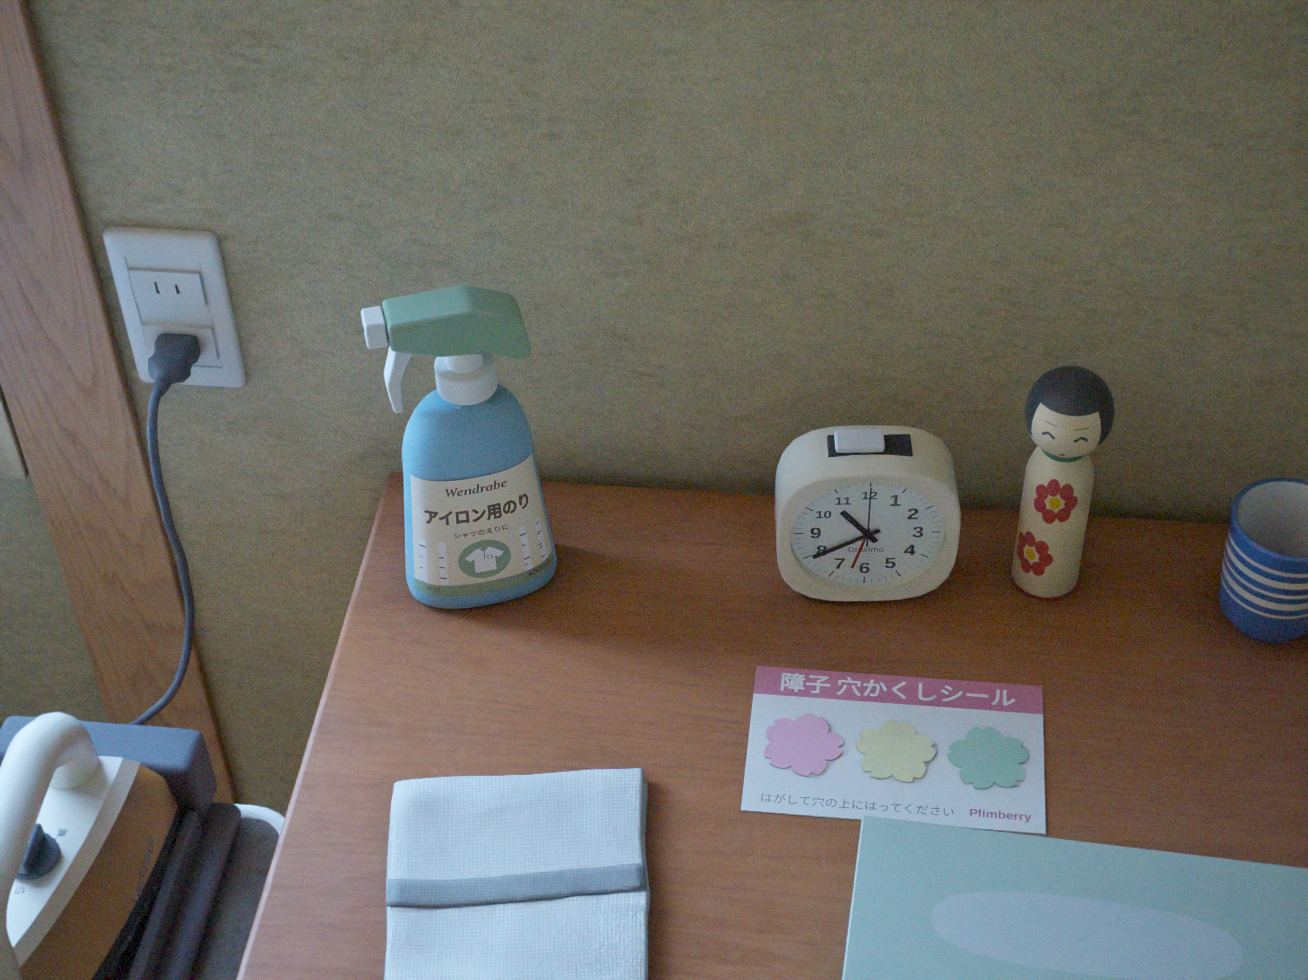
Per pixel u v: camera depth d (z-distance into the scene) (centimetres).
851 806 114.1
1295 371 122.2
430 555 122.2
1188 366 122.8
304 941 108.8
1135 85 110.1
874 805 114.1
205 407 134.5
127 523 141.8
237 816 126.8
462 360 114.3
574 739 118.1
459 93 115.5
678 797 115.0
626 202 119.3
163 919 119.2
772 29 110.3
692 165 117.0
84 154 121.4
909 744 117.0
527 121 116.2
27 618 151.5
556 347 127.5
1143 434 126.9
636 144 116.4
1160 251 117.4
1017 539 123.7
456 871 111.0
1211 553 127.4
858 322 123.4
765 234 119.7
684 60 112.3
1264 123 110.8
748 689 120.5
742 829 113.3
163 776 122.5
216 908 123.7
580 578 127.2
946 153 114.5
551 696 120.4
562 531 130.1
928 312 122.3
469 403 115.6
